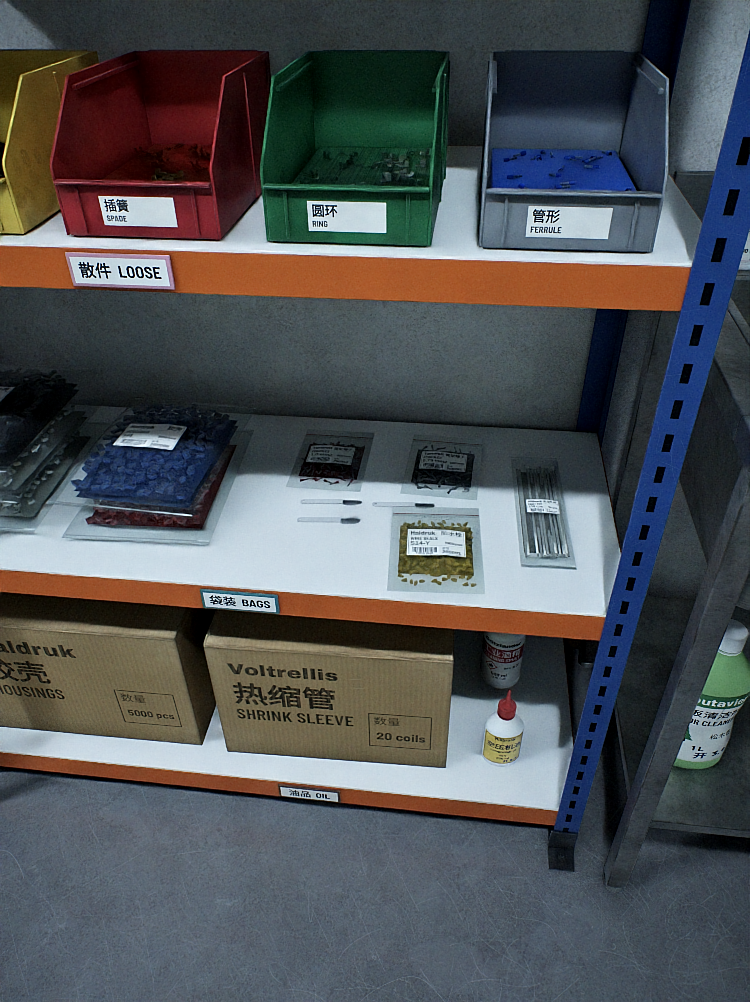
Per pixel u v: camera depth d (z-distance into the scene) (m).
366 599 0.926
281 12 0.931
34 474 1.057
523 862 1.191
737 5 0.871
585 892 1.153
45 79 0.730
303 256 0.673
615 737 1.371
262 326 1.192
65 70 0.764
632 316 1.109
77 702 1.215
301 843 1.220
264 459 1.166
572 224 0.647
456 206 0.774
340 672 1.090
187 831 1.239
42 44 0.985
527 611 0.906
